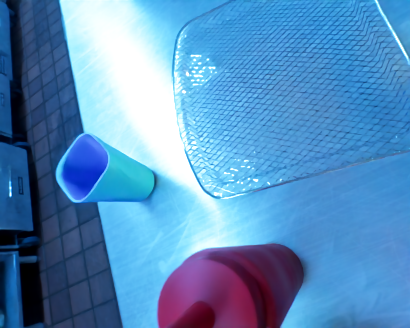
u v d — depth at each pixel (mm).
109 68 447
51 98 2020
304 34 316
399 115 256
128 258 335
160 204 337
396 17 282
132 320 311
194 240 307
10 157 1717
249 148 310
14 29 2572
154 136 370
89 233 1526
